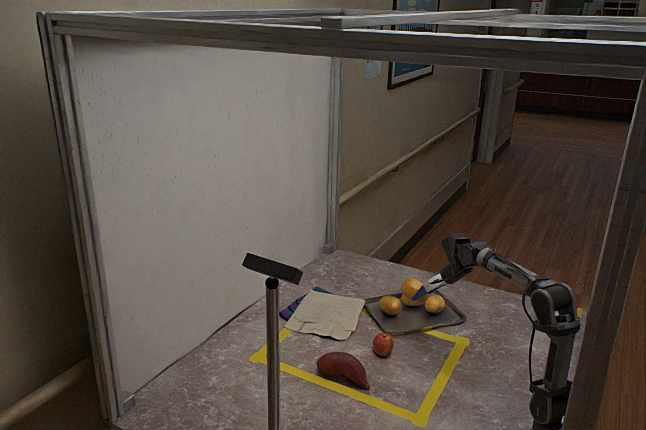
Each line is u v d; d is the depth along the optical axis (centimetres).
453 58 74.8
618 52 65.5
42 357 145.3
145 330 158.1
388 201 361.3
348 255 246.4
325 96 223.5
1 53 120.8
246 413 152.3
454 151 490.6
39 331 142.9
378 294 214.7
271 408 120.5
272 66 186.9
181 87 151.3
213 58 160.6
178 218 160.4
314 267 234.8
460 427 149.3
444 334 190.1
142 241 150.2
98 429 168.4
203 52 156.6
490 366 174.3
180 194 159.2
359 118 294.6
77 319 153.0
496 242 442.1
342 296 205.1
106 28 105.1
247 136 182.0
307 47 84.9
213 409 153.5
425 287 166.9
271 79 187.9
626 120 900.7
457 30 424.9
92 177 132.1
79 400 159.5
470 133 532.0
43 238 138.6
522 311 205.5
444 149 459.4
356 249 327.5
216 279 183.5
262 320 195.7
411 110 366.6
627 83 882.5
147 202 149.1
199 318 178.5
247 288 200.9
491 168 636.0
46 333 144.9
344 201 279.3
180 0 164.0
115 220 140.5
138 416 150.5
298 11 185.9
